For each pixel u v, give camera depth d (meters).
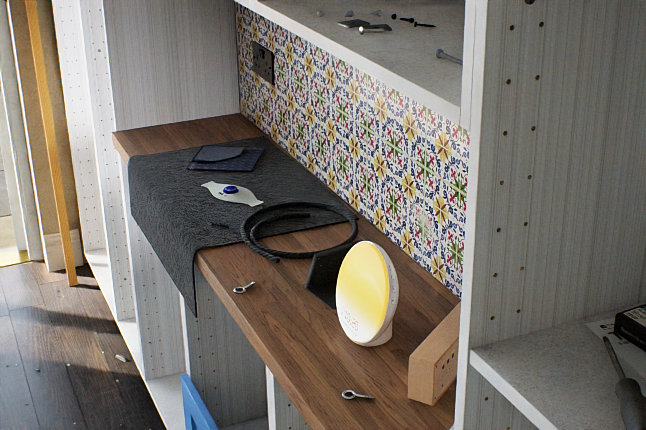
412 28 1.195
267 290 1.773
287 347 1.591
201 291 2.210
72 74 3.494
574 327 1.001
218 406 2.355
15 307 3.574
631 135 0.947
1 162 4.997
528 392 0.894
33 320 3.484
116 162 3.070
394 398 1.453
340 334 1.626
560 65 0.877
